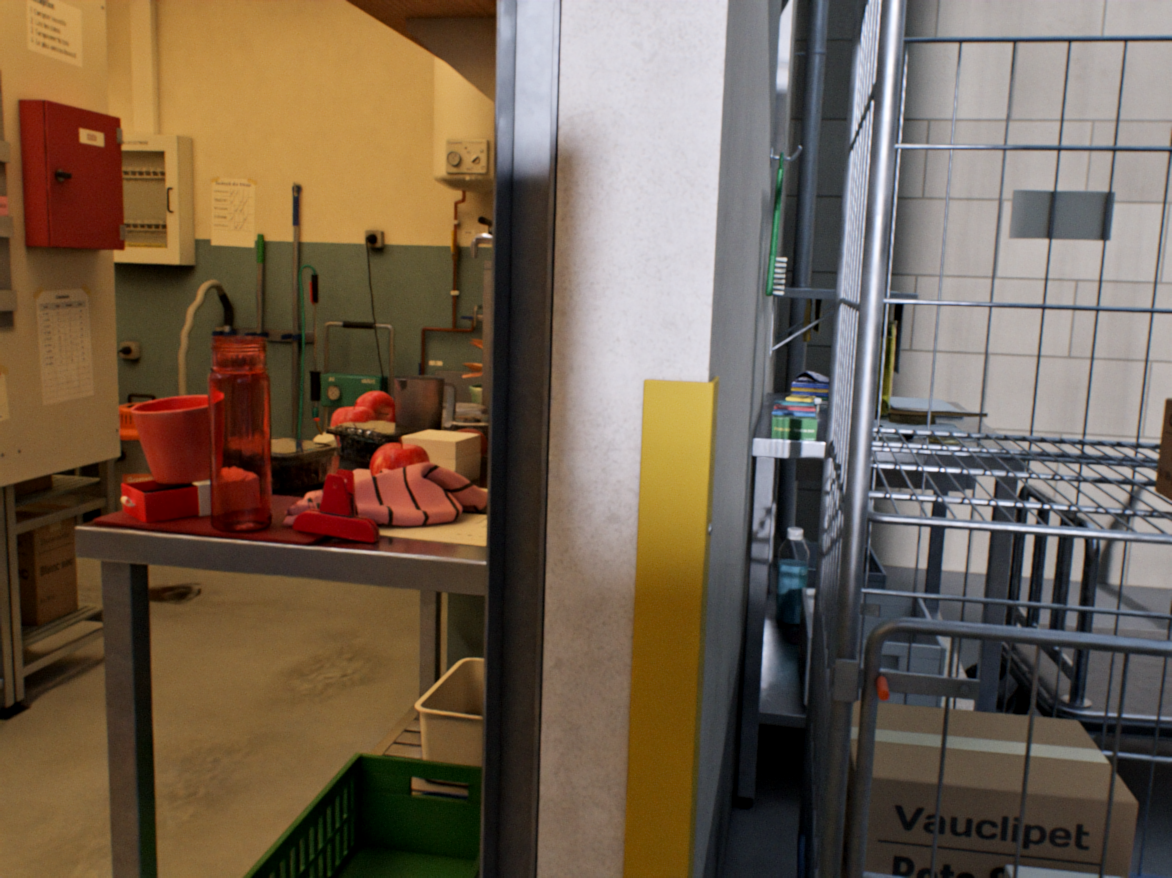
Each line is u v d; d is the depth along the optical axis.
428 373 4.733
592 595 1.054
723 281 1.123
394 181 4.636
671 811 1.065
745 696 2.406
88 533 1.270
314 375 4.613
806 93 4.182
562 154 0.997
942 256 1.827
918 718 1.820
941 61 4.282
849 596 1.156
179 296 4.912
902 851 1.612
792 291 3.382
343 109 4.634
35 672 3.117
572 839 1.096
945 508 3.178
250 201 4.777
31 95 2.711
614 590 1.049
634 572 1.042
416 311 4.702
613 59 0.975
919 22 4.277
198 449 1.319
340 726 2.820
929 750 1.696
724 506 1.406
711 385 0.996
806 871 1.848
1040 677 2.533
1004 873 1.517
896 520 1.157
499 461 1.083
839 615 1.166
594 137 0.989
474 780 1.759
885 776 1.602
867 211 1.103
